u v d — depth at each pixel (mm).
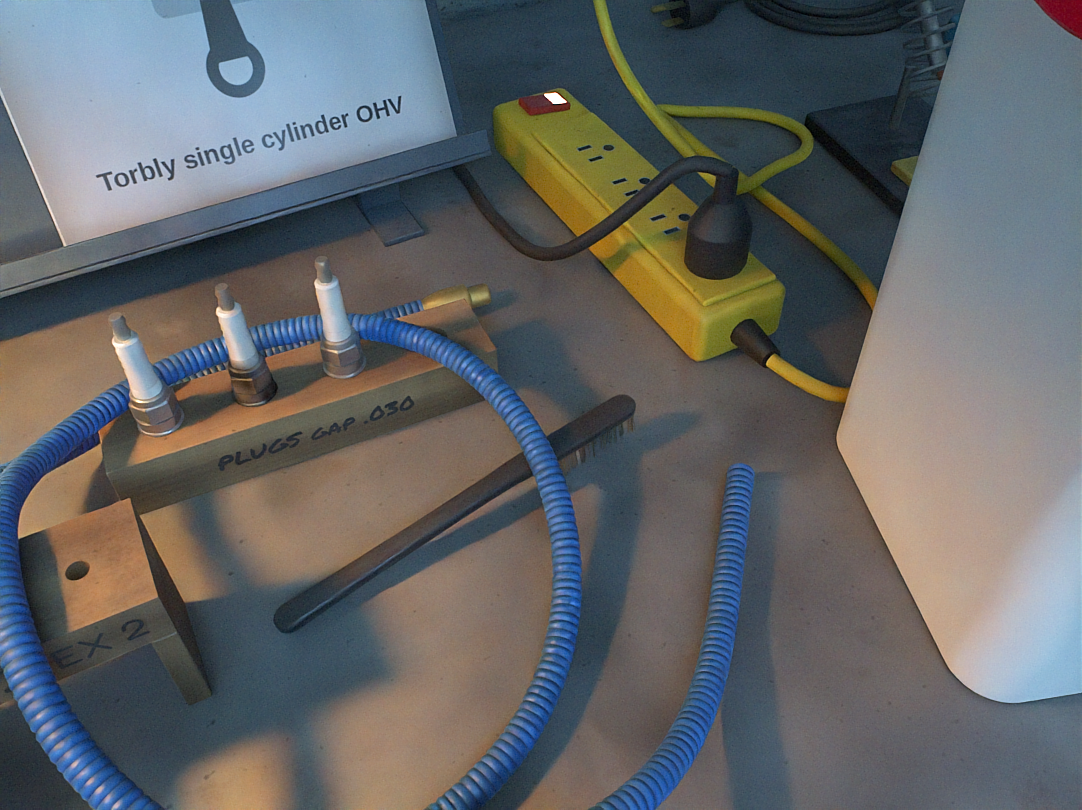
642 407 444
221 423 400
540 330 482
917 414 345
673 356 467
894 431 365
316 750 332
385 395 419
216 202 503
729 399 446
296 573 383
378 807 318
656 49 692
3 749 335
